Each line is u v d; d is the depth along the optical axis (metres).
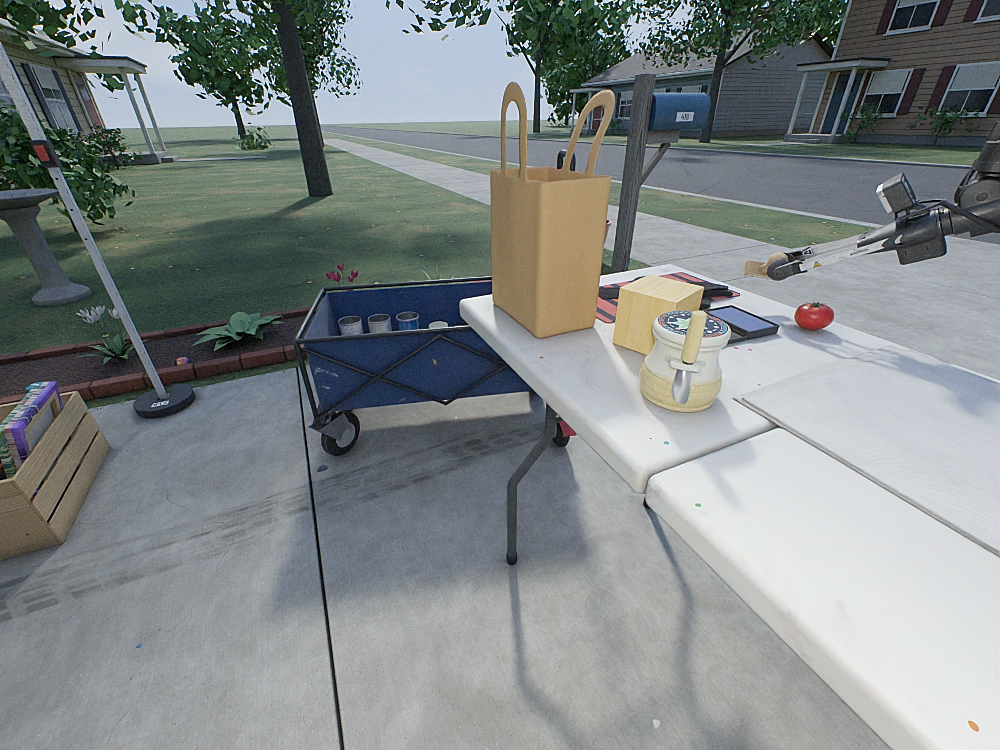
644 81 2.648
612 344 0.761
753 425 0.558
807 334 0.783
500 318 0.867
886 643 0.327
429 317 1.841
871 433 0.528
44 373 2.149
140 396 1.940
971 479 0.462
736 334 0.780
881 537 0.408
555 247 0.706
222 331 2.394
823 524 0.422
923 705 0.292
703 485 0.468
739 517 0.431
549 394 0.658
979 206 0.617
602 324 0.834
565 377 0.667
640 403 0.604
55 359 2.276
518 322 0.841
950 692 0.298
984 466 0.479
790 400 0.591
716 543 0.412
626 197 3.000
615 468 0.538
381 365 1.419
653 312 0.685
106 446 1.677
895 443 0.513
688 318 0.584
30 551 1.286
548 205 0.666
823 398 0.592
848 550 0.396
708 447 0.527
